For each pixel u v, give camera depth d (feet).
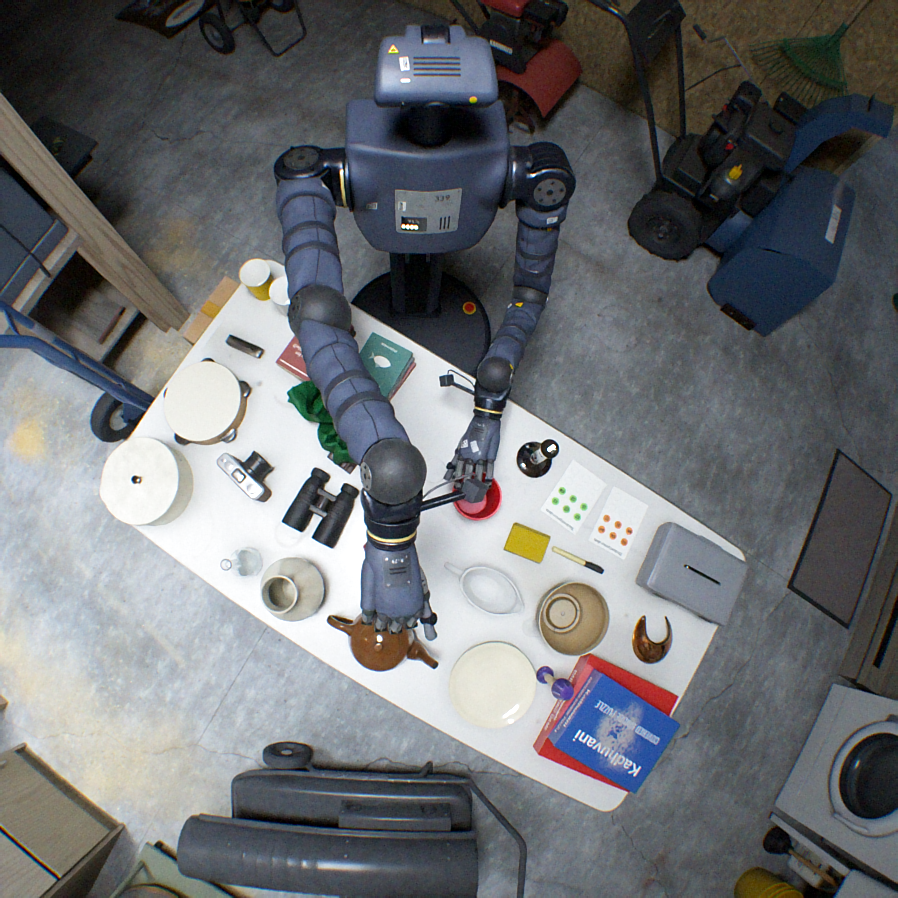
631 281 7.030
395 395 3.896
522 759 3.497
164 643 5.581
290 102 7.107
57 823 4.279
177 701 5.470
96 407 5.210
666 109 7.262
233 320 3.883
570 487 3.892
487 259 6.864
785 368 7.058
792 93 5.555
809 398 7.015
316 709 5.634
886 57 4.424
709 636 3.790
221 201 6.677
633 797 5.755
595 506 3.889
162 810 5.177
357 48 7.446
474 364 5.654
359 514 3.713
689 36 5.888
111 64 7.035
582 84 7.719
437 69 1.915
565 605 3.678
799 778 5.707
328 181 2.668
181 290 6.383
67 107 6.797
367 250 6.725
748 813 5.817
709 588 3.583
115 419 5.590
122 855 4.977
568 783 3.489
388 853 4.103
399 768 5.595
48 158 3.138
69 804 4.676
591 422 6.579
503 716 3.472
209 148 6.830
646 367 6.802
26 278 3.843
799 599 6.432
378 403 1.900
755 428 6.817
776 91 5.862
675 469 6.580
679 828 5.716
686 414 6.739
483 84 1.963
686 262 7.201
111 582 5.636
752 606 6.349
